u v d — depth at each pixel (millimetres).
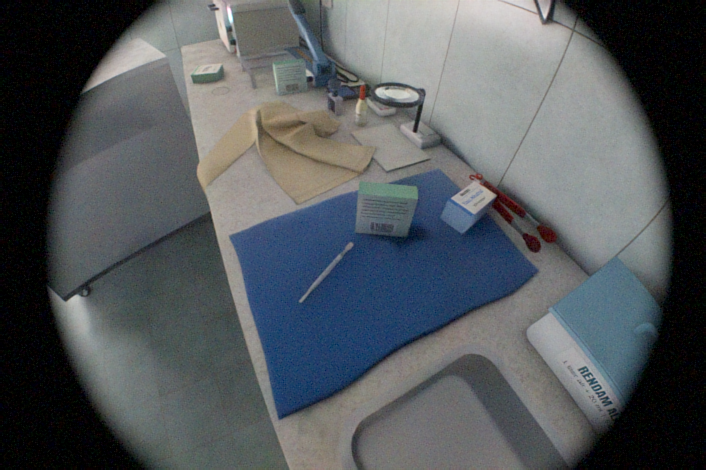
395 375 334
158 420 955
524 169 500
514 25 405
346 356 343
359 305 387
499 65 463
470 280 424
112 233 1145
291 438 284
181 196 1307
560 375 327
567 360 311
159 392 1022
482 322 384
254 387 1076
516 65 434
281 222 476
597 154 372
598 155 371
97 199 1013
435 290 411
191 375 1081
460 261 447
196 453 902
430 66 613
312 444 282
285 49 959
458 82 561
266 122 648
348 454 221
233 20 850
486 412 305
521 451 269
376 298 397
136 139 1003
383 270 427
